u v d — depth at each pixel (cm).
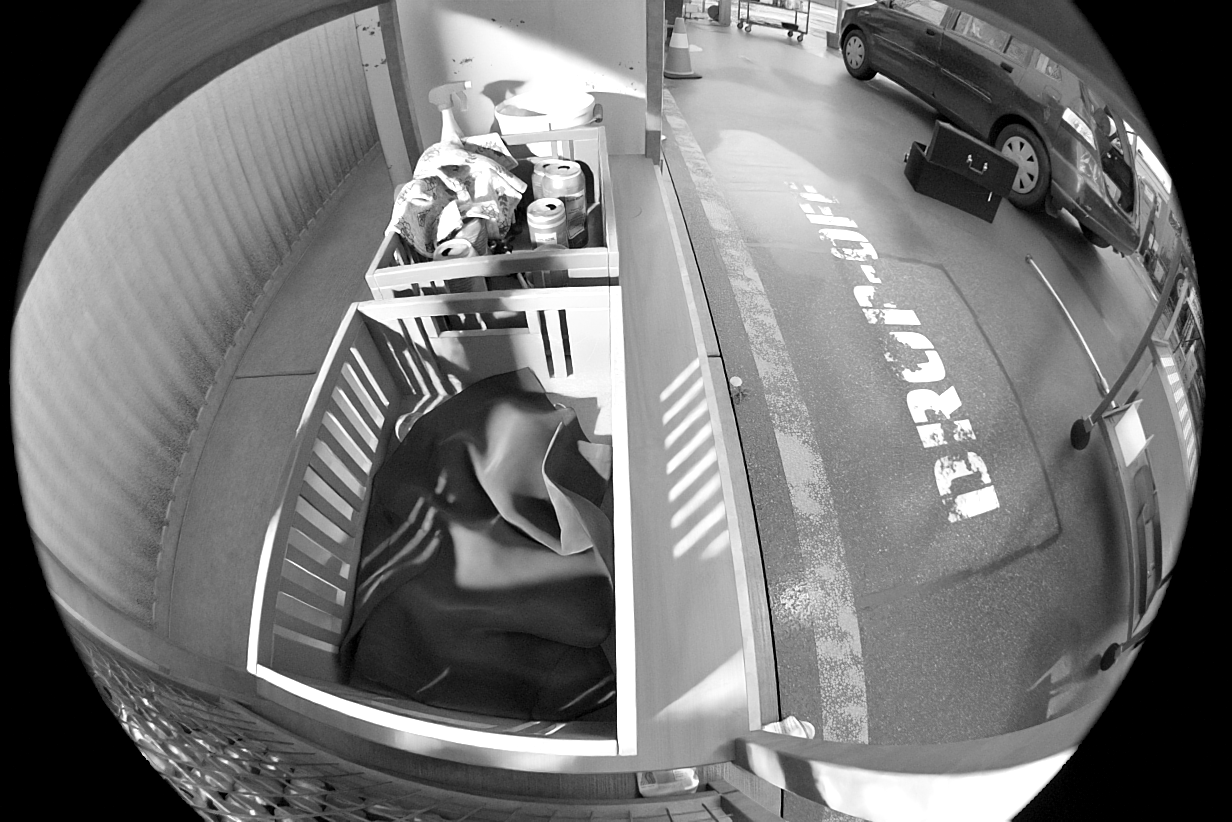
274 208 120.9
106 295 46.7
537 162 77.1
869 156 186.7
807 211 145.2
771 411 93.5
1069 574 55.6
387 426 51.8
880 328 108.7
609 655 37.2
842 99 259.6
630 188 90.9
